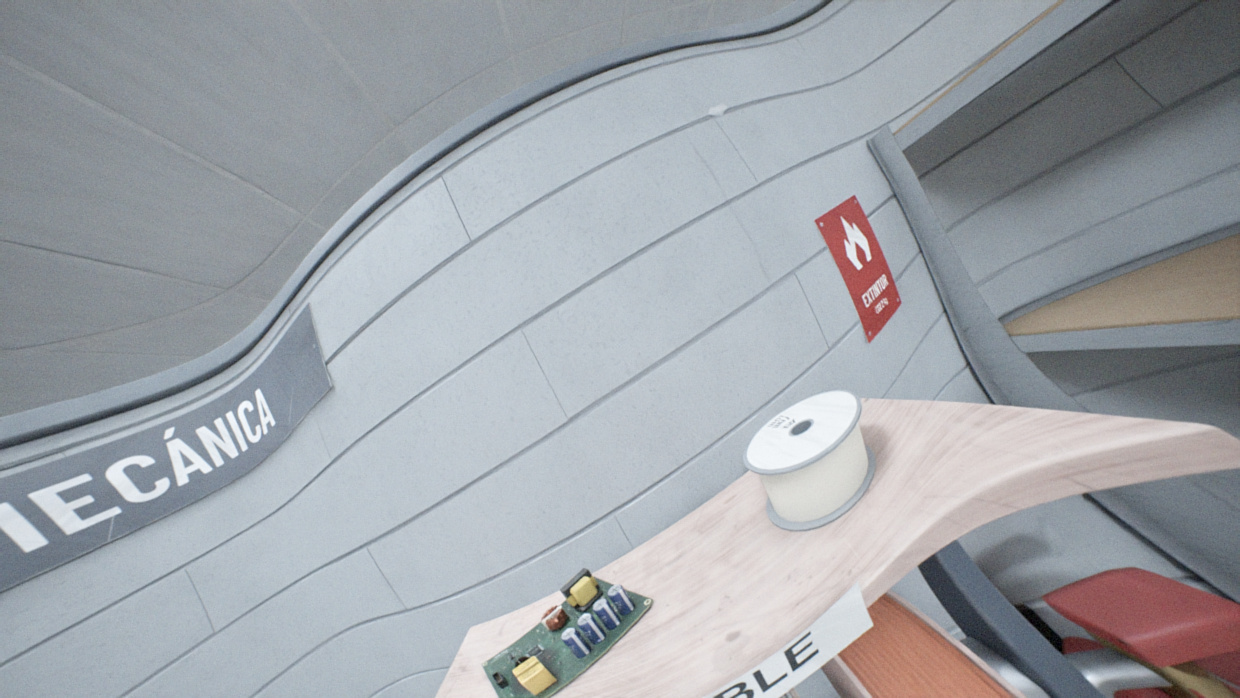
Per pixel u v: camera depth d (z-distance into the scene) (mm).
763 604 185
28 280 881
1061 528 439
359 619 407
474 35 894
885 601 257
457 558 420
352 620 406
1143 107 467
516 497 425
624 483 428
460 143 439
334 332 426
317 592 406
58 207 774
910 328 445
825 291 443
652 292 437
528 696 191
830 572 164
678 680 159
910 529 136
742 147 448
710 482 429
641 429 431
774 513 271
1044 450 138
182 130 703
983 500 133
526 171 440
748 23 453
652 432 431
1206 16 471
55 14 604
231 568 405
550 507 425
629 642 226
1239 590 429
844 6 471
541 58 1213
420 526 420
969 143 466
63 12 603
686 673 163
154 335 1089
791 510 240
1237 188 462
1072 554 437
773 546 236
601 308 435
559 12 976
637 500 427
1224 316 335
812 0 459
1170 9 471
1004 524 437
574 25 1086
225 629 404
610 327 435
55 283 895
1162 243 459
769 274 442
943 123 464
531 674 200
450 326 430
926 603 429
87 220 797
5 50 626
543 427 428
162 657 401
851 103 461
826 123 457
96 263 869
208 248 905
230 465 406
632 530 425
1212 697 344
